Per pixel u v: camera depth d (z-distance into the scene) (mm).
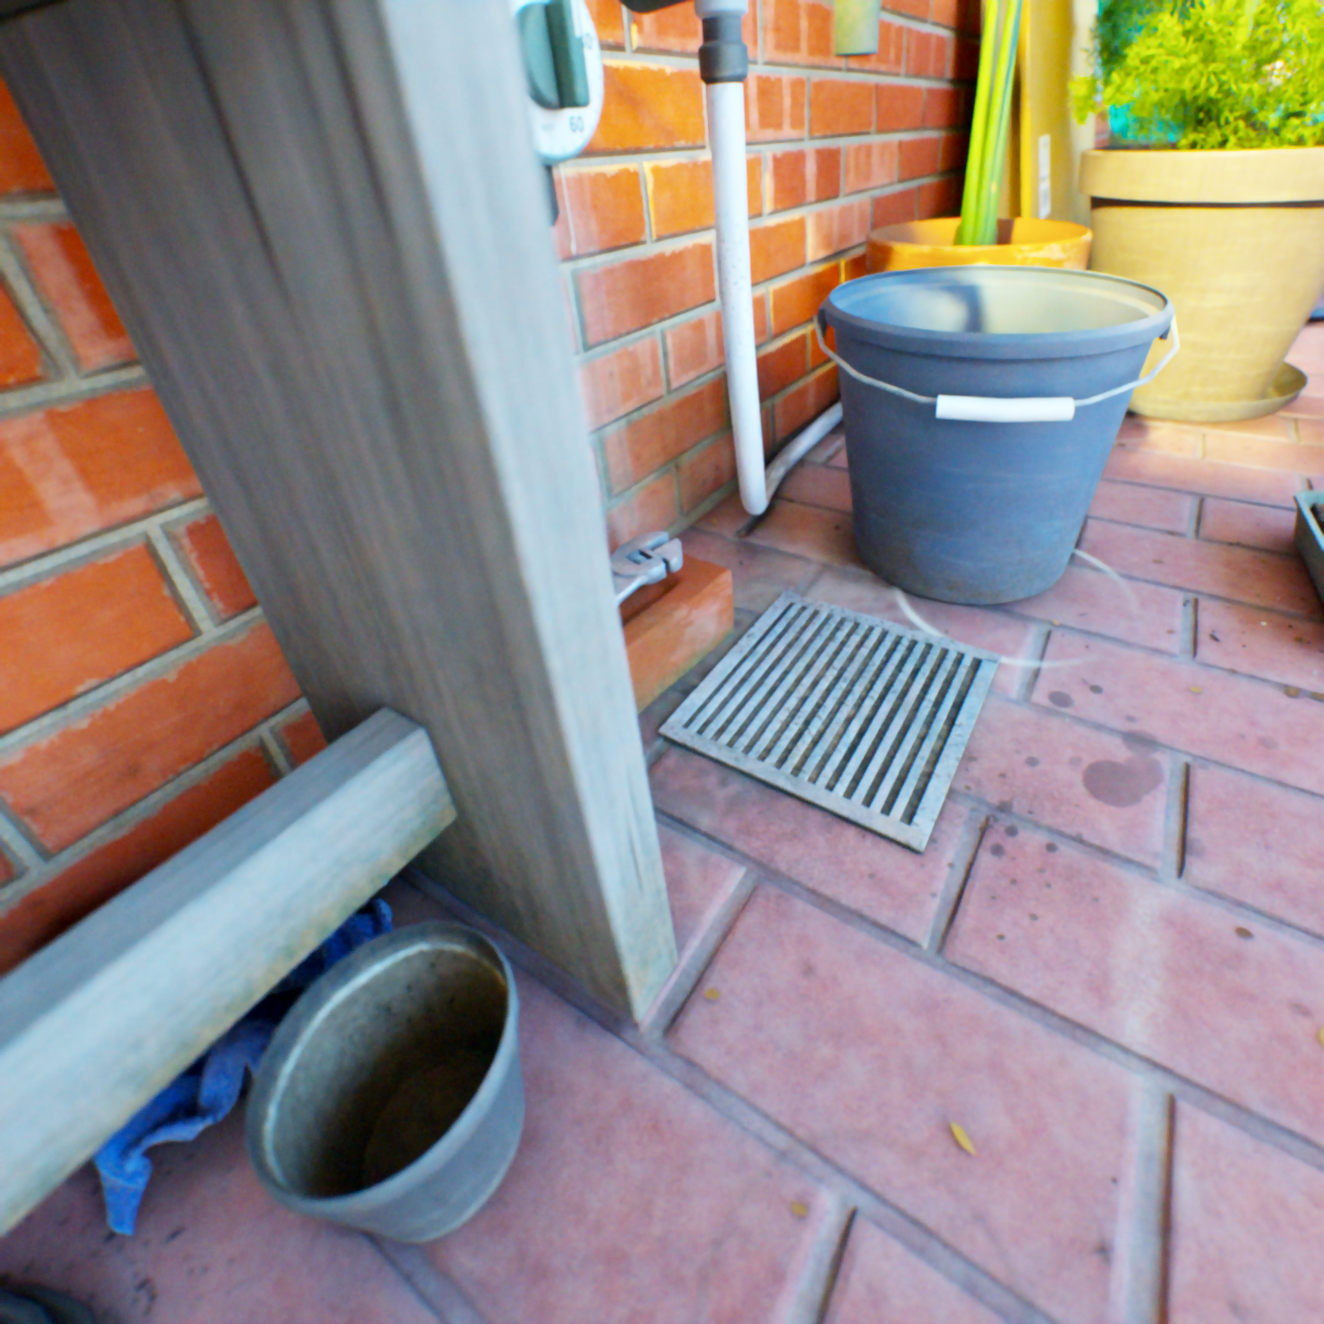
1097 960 356
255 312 219
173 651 362
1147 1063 318
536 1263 268
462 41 153
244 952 251
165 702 361
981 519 565
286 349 220
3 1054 196
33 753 319
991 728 496
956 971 357
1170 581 642
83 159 233
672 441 706
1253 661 544
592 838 268
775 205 781
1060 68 1483
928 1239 271
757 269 776
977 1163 289
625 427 639
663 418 684
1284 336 915
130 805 357
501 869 337
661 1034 337
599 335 582
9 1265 273
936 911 384
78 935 225
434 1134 302
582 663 238
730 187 483
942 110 1180
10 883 324
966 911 381
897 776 460
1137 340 487
